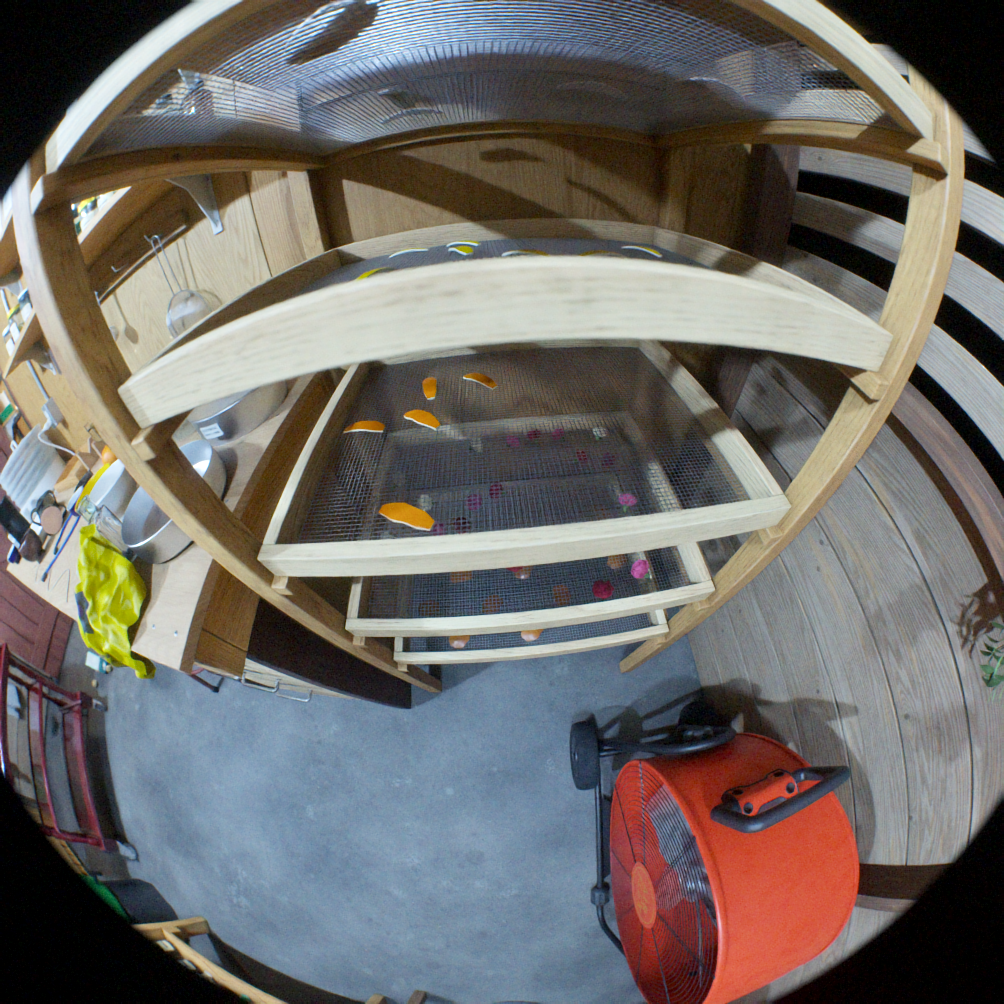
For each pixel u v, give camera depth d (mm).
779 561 561
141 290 338
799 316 127
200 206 261
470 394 712
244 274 419
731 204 387
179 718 695
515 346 597
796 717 421
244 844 411
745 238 402
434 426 442
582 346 604
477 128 302
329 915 290
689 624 535
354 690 583
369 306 122
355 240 432
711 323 136
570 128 305
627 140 314
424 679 779
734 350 564
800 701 425
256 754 693
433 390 500
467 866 519
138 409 127
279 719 806
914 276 81
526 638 650
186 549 286
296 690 805
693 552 492
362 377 554
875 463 310
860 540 344
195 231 311
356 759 750
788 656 495
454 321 133
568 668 966
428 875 485
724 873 139
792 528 293
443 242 436
